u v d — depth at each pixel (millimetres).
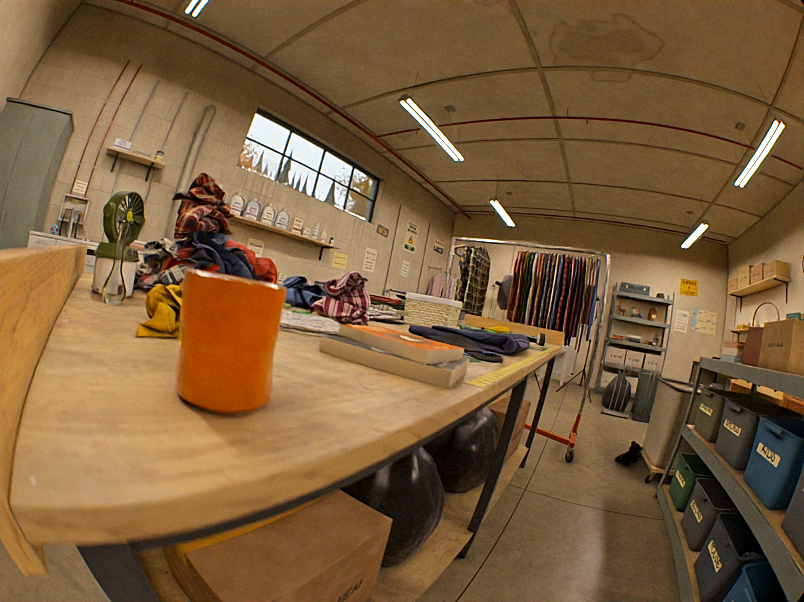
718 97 1108
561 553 908
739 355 887
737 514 410
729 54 625
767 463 323
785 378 355
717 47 669
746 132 1158
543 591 688
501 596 693
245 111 2669
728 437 688
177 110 2057
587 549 901
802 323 344
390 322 1253
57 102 952
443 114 3177
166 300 341
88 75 1113
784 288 1503
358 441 202
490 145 3648
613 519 1103
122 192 442
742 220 2471
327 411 245
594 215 4891
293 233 3291
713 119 1384
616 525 1041
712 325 3597
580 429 2654
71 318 239
